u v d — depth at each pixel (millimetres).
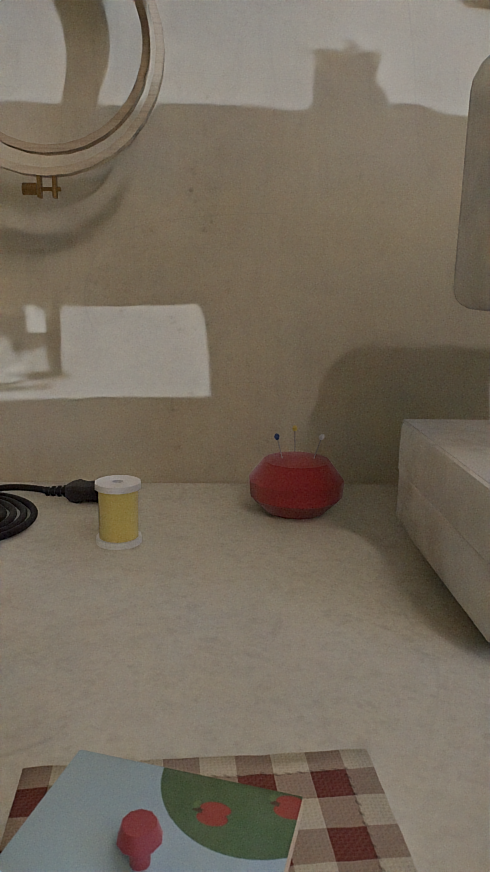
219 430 565
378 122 516
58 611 346
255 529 464
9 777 231
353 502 524
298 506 470
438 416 569
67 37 496
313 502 471
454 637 327
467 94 514
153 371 553
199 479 574
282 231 532
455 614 350
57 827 201
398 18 501
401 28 503
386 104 514
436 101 515
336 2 497
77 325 542
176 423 563
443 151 523
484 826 214
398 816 217
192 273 536
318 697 278
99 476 571
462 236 384
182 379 555
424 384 563
